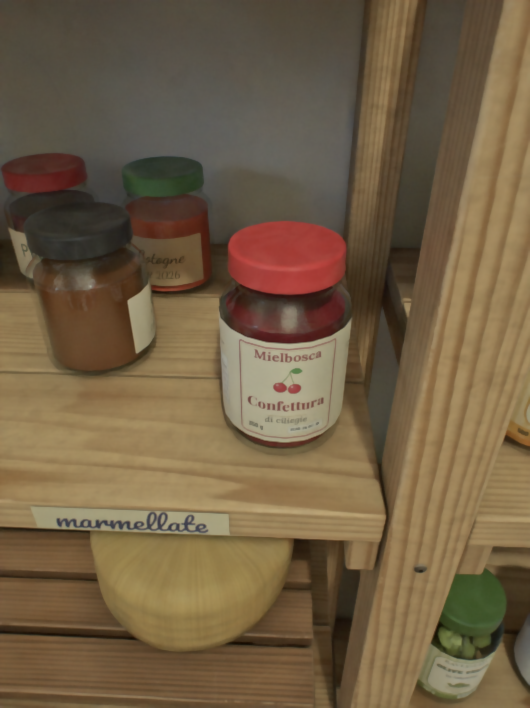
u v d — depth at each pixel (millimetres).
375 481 280
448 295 187
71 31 433
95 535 470
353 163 452
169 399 333
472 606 414
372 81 406
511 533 266
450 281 184
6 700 466
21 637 485
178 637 445
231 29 428
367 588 321
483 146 158
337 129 468
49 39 437
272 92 453
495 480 281
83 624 495
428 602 297
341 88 449
